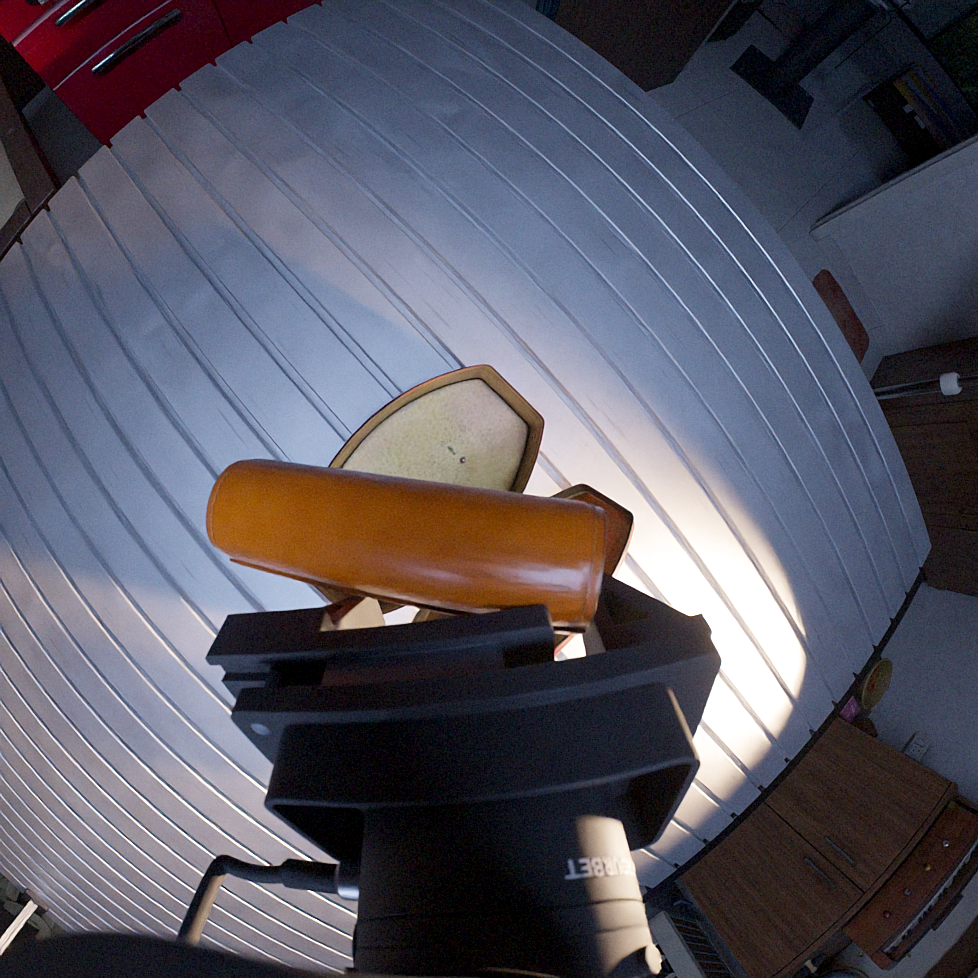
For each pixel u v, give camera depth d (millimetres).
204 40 576
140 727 346
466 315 385
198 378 349
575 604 96
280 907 375
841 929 567
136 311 332
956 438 936
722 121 1231
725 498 434
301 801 61
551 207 393
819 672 487
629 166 404
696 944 858
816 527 460
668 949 832
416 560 100
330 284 364
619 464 426
